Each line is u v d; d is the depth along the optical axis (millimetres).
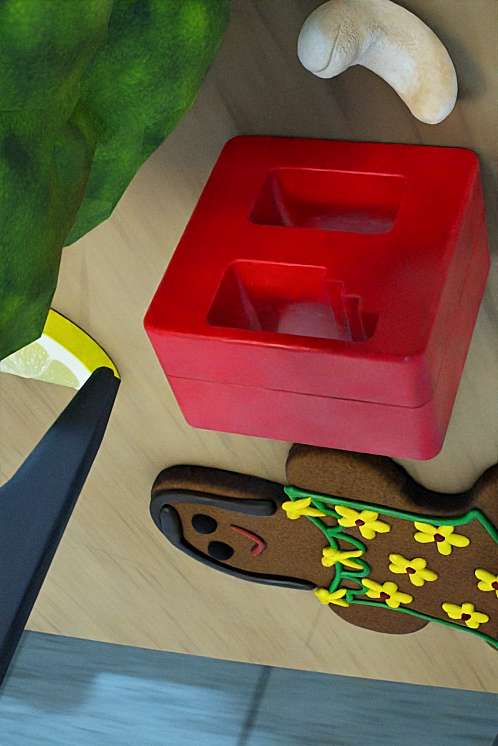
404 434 212
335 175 225
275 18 211
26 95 128
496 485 299
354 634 417
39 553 116
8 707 570
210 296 212
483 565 333
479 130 217
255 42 217
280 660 458
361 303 204
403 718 491
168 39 154
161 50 154
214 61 224
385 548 342
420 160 221
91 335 313
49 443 128
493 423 290
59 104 138
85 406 137
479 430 294
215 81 228
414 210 214
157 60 154
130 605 459
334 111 225
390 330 199
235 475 347
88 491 389
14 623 108
